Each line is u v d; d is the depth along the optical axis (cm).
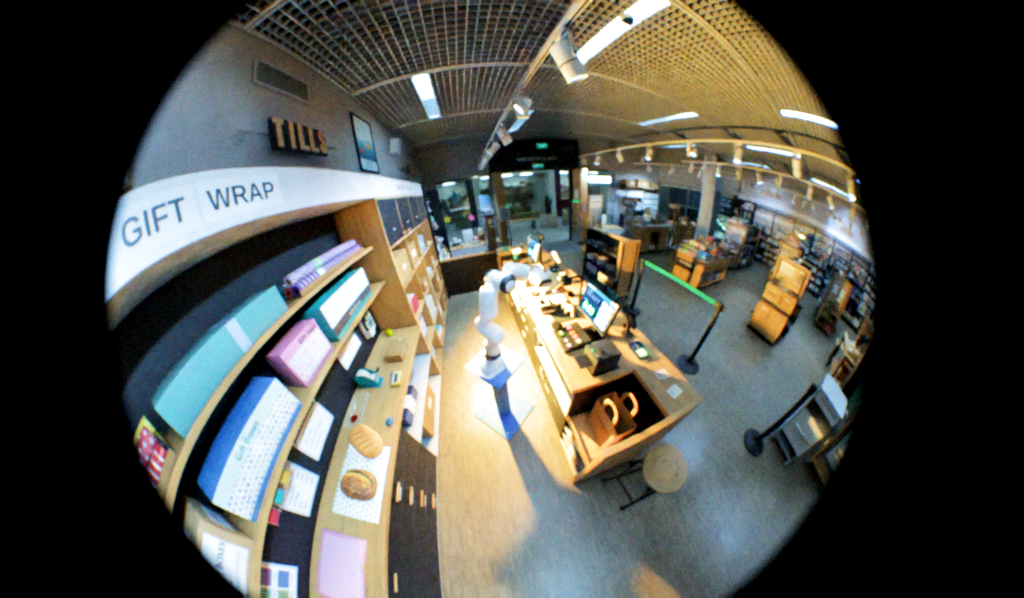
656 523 62.6
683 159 457.0
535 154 484.8
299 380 58.2
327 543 31.5
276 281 69.4
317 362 70.1
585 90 187.1
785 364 92.7
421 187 290.8
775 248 272.3
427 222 307.1
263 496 19.1
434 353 250.0
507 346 266.3
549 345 135.9
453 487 122.9
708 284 297.7
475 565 66.2
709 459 82.1
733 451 72.8
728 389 124.6
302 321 72.1
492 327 118.3
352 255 111.9
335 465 70.4
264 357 50.8
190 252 15.5
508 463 138.3
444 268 353.7
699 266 270.4
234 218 25.6
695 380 153.8
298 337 62.0
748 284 266.7
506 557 70.8
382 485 65.2
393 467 76.0
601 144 488.1
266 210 37.2
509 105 134.7
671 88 115.2
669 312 262.1
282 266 74.0
